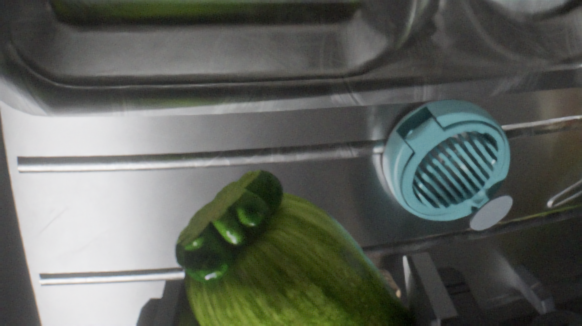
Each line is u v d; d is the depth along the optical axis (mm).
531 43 403
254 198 148
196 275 141
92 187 401
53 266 407
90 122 386
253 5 339
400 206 521
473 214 524
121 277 431
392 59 349
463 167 517
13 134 364
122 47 304
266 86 324
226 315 141
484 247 585
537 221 599
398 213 523
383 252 529
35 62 272
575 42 414
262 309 140
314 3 354
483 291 612
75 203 399
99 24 306
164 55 310
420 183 484
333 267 152
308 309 144
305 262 147
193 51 318
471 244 575
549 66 399
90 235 412
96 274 422
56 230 399
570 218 625
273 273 143
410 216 530
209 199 443
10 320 1306
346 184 489
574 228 635
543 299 573
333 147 469
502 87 389
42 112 278
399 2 348
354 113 469
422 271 165
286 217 154
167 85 302
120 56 300
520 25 410
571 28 421
